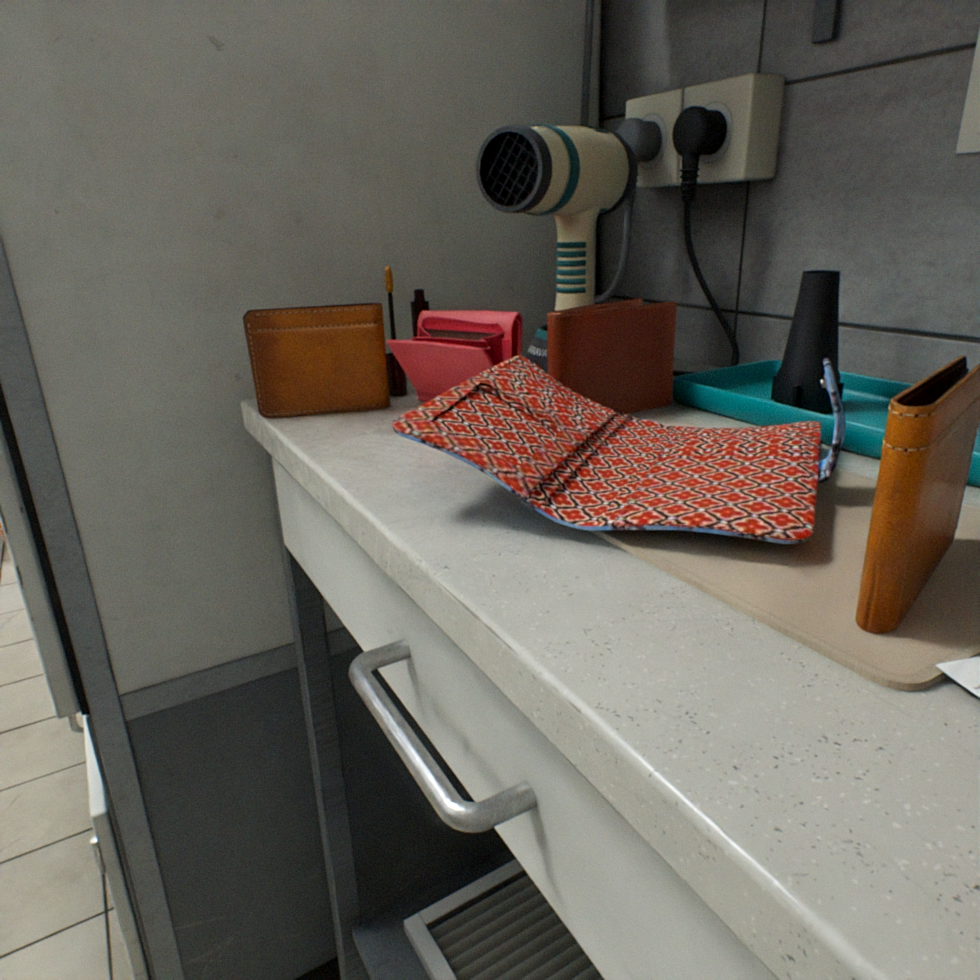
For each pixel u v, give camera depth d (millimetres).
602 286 940
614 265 912
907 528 273
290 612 780
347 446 553
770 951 195
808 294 562
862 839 202
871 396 614
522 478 395
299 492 618
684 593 330
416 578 375
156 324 697
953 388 279
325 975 1094
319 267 755
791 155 672
